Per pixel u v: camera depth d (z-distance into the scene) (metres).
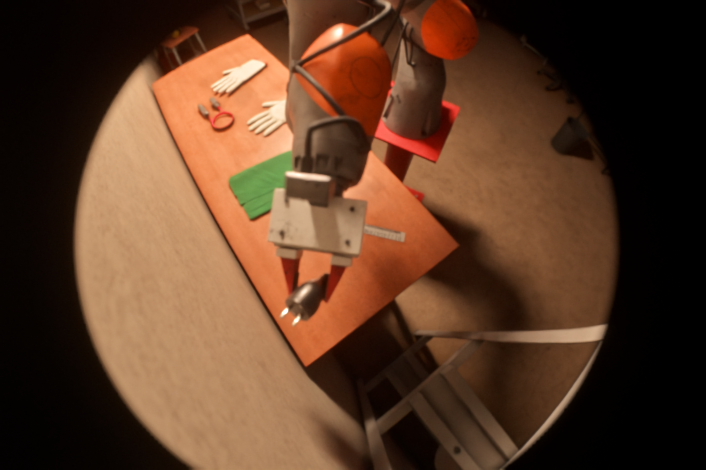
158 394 0.146
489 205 1.633
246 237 0.636
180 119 0.789
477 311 1.391
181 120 0.787
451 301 1.412
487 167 1.743
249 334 0.392
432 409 0.599
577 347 1.298
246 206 0.662
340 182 0.294
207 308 0.311
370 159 0.723
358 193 0.683
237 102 0.810
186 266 0.329
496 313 1.385
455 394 0.643
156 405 0.137
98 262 0.164
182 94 0.837
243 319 0.412
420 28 0.512
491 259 1.500
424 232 0.643
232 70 0.858
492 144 1.823
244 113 0.790
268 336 0.479
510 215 1.608
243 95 0.823
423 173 1.716
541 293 1.423
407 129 0.841
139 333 0.168
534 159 1.784
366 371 1.283
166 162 0.544
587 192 1.693
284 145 0.740
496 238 1.549
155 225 0.308
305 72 0.257
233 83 0.826
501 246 1.530
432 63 0.681
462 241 1.541
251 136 0.754
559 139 1.737
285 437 0.267
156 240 0.287
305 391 0.457
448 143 1.814
